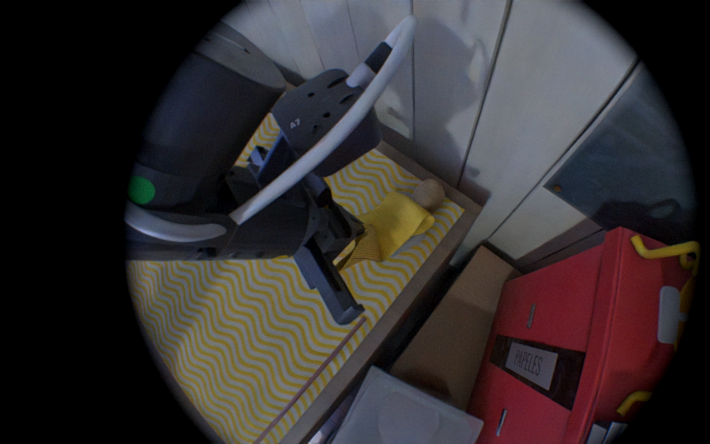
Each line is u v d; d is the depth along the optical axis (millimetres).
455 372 464
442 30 231
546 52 187
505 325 412
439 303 505
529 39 187
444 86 293
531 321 319
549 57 189
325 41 360
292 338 308
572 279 258
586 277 233
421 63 285
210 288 329
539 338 283
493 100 264
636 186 217
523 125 265
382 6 247
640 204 228
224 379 292
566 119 225
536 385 247
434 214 356
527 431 227
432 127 373
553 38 174
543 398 226
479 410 376
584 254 250
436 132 377
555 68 193
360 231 243
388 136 484
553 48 181
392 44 119
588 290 222
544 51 188
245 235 127
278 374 295
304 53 425
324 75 132
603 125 197
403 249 324
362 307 156
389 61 100
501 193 393
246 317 317
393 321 314
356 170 380
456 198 364
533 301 337
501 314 453
